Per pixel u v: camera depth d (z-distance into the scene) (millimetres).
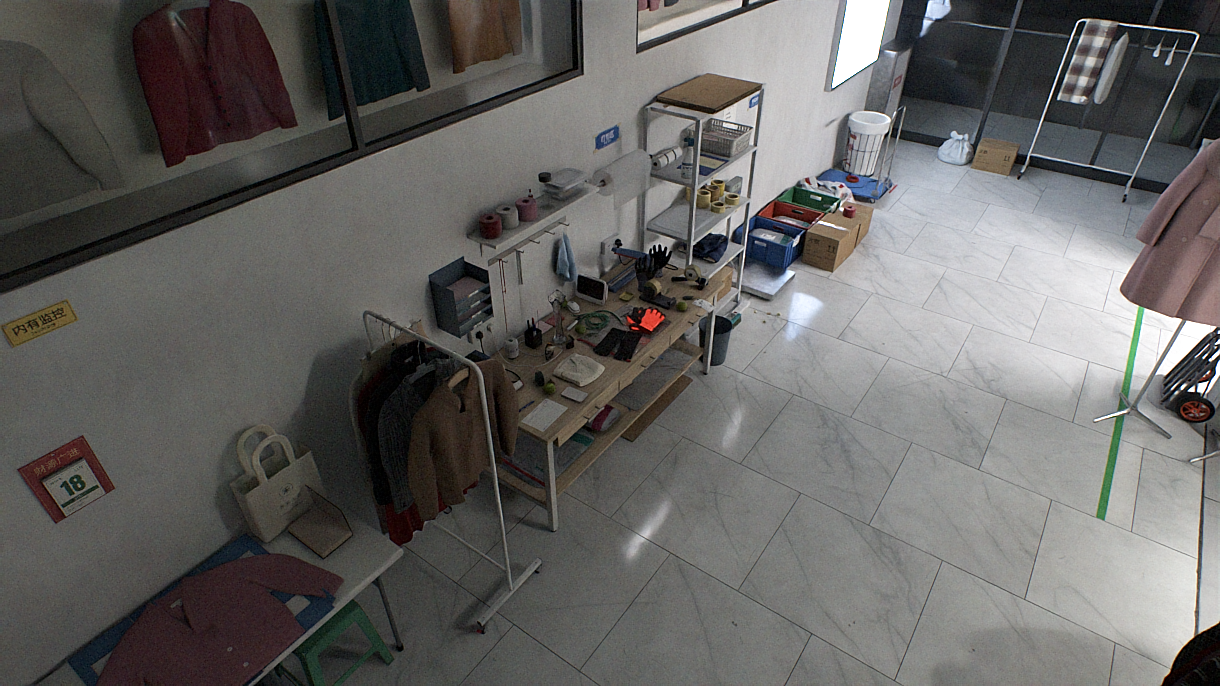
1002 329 5464
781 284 5840
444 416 2759
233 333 2632
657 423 4593
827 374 5009
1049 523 3942
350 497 3449
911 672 3245
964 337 5377
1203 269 3875
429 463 2789
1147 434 4522
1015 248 6516
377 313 3180
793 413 4675
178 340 2469
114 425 2389
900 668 3260
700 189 5238
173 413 2548
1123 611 3500
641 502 4056
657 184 4864
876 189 7157
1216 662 1812
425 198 3177
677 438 4481
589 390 3705
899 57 7877
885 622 3448
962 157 8055
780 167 6680
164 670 2469
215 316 2551
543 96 3590
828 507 4030
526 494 3855
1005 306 5726
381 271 3114
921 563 3725
